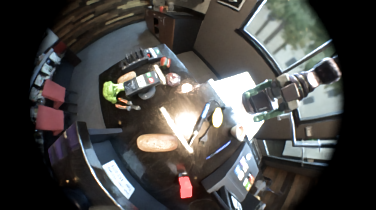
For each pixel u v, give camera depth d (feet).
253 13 1.128
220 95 1.200
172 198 0.515
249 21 1.513
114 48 4.593
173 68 1.754
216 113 0.953
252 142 4.037
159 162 0.733
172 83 1.513
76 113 2.100
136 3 4.092
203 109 1.071
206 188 0.519
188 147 0.870
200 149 0.883
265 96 1.093
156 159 0.741
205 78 4.924
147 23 5.240
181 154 0.823
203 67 5.235
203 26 3.370
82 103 2.569
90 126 2.399
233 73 3.850
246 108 1.568
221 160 0.858
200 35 4.054
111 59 4.166
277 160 2.223
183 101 1.057
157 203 0.407
